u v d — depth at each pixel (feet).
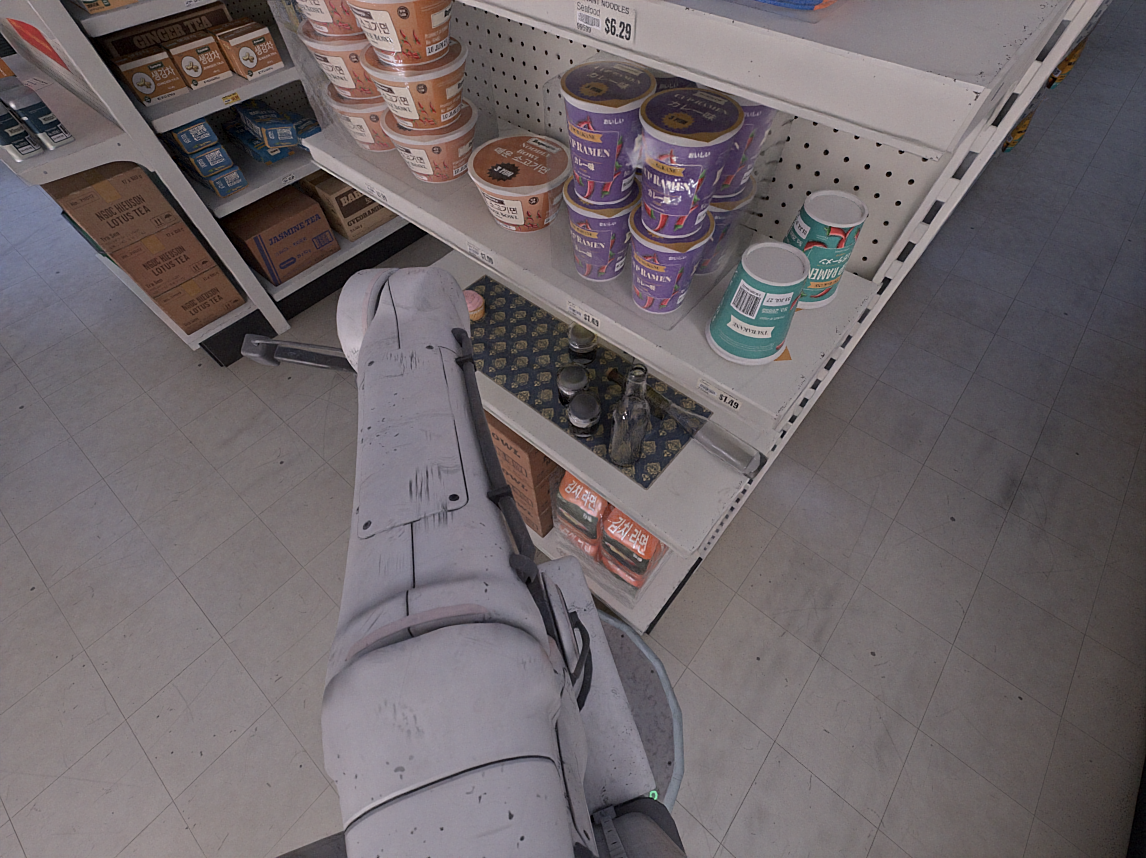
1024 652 5.043
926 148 0.948
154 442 6.538
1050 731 4.677
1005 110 1.548
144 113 5.318
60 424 6.711
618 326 1.947
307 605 5.372
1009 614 5.242
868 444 6.391
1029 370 7.019
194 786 4.521
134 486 6.188
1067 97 11.231
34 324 7.742
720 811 4.371
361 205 7.604
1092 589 5.375
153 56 5.213
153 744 4.702
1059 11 1.053
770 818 4.342
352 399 6.886
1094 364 7.061
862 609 5.282
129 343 7.506
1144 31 13.002
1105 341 7.292
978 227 8.779
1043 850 4.220
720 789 4.455
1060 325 7.478
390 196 2.523
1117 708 4.775
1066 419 6.564
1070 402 6.711
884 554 5.604
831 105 1.018
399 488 0.679
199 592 5.465
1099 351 7.190
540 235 2.255
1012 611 5.259
